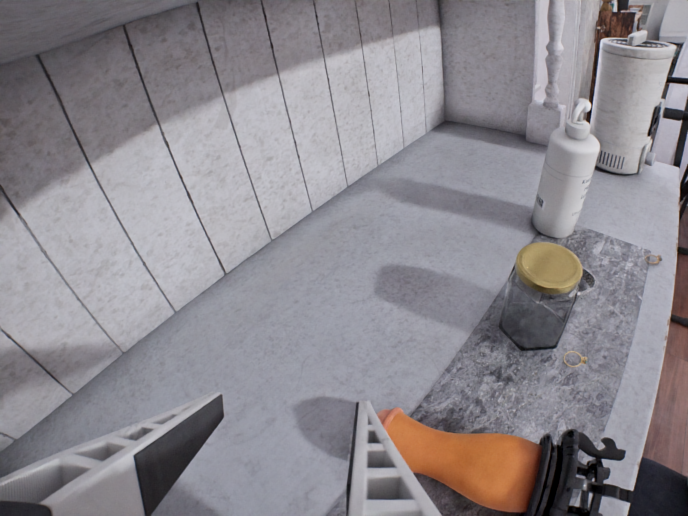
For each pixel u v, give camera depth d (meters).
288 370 0.397
